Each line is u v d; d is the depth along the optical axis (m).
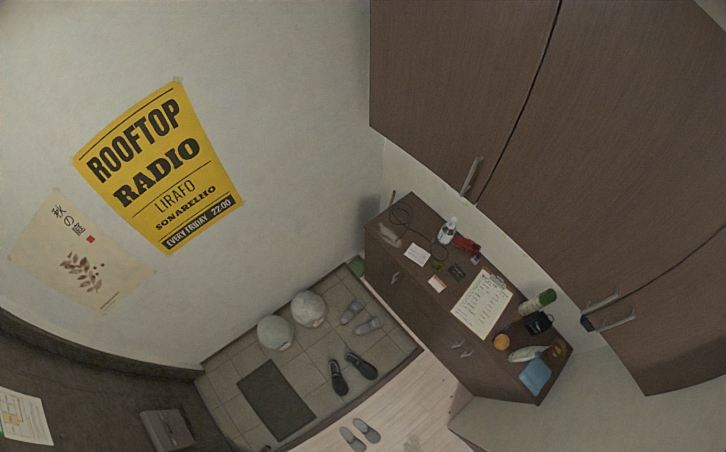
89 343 0.639
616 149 0.241
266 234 1.220
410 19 0.418
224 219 0.963
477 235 1.157
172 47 0.418
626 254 0.287
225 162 0.796
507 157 0.450
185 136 0.623
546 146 0.360
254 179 0.943
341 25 0.697
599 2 0.130
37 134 0.222
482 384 1.184
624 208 0.266
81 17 0.163
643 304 0.265
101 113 0.373
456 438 1.318
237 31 0.511
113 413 0.576
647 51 0.112
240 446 1.297
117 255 0.645
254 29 0.538
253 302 1.579
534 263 0.914
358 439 1.352
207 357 1.650
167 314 1.035
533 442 0.586
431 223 1.299
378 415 1.471
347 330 1.878
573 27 0.193
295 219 1.303
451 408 1.463
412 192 1.414
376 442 1.331
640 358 0.276
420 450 1.292
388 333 1.858
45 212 0.331
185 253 0.911
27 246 0.287
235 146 0.783
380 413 1.479
